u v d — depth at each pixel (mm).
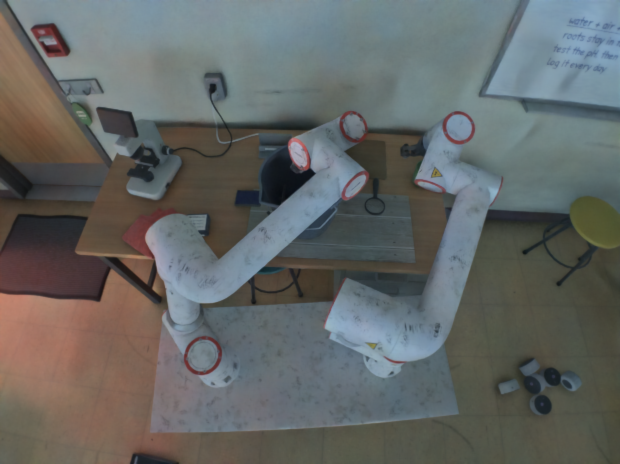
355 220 1373
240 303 1989
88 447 1597
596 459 1520
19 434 1611
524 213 2179
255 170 1511
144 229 1329
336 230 1351
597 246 1703
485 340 1857
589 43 1157
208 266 725
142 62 1394
